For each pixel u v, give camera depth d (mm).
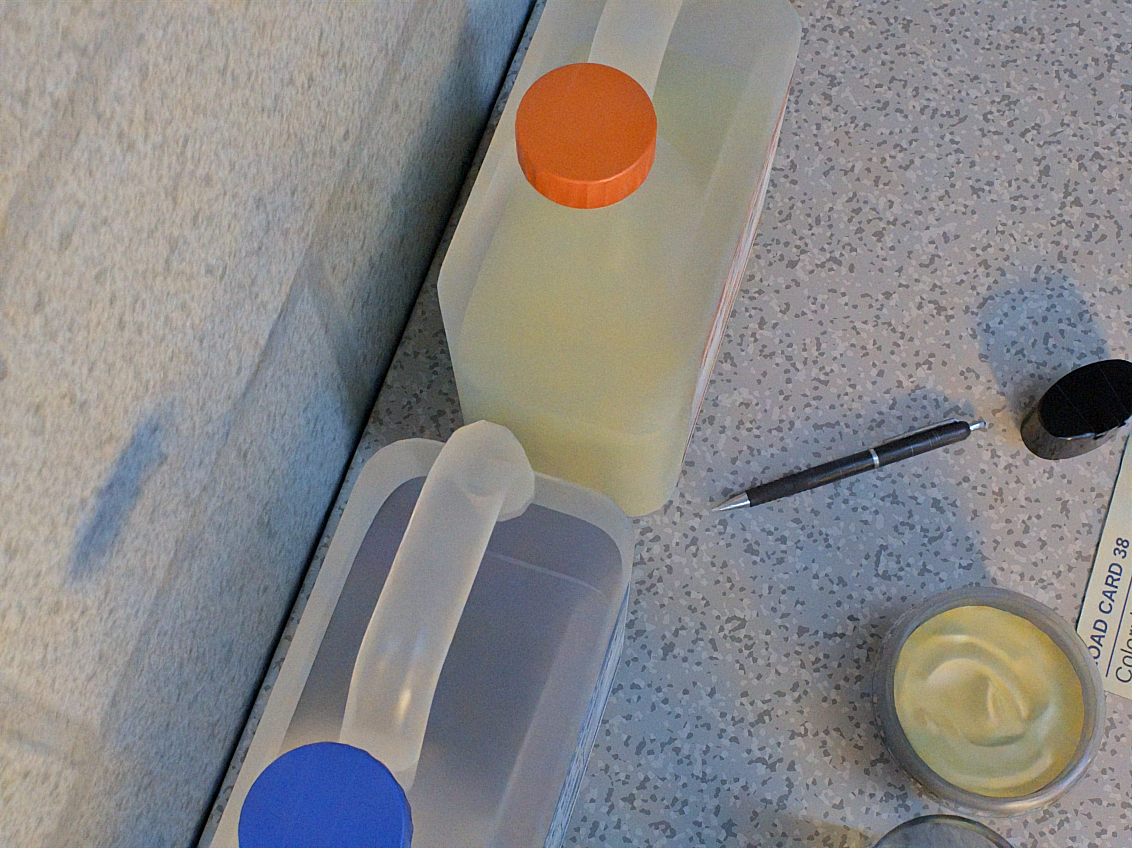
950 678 650
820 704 684
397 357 745
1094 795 670
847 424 733
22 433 400
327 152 572
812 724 681
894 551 710
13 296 374
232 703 667
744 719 682
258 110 493
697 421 733
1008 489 721
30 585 432
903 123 793
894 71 804
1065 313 754
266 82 493
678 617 698
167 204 446
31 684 453
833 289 758
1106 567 706
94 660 496
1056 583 704
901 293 758
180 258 467
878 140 789
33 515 421
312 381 641
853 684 687
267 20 478
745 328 751
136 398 466
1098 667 689
